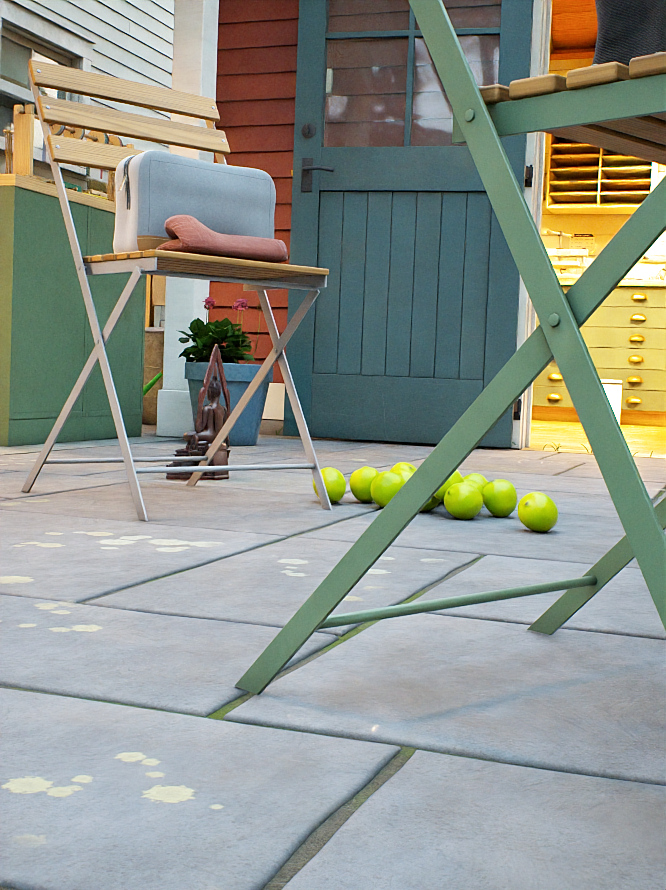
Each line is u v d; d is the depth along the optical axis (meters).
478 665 1.072
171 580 1.433
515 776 0.776
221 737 0.835
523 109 0.755
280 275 2.251
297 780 0.752
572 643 1.180
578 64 8.056
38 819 0.670
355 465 3.329
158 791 0.724
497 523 2.122
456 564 1.648
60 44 6.972
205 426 2.728
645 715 0.930
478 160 0.761
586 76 0.716
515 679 1.026
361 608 1.309
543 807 0.721
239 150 4.720
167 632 1.152
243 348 3.942
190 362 3.934
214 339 3.949
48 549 1.634
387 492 2.270
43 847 0.632
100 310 3.947
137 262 2.009
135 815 0.683
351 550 0.862
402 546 1.810
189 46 4.192
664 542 0.667
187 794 0.720
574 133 0.856
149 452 3.506
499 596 1.061
